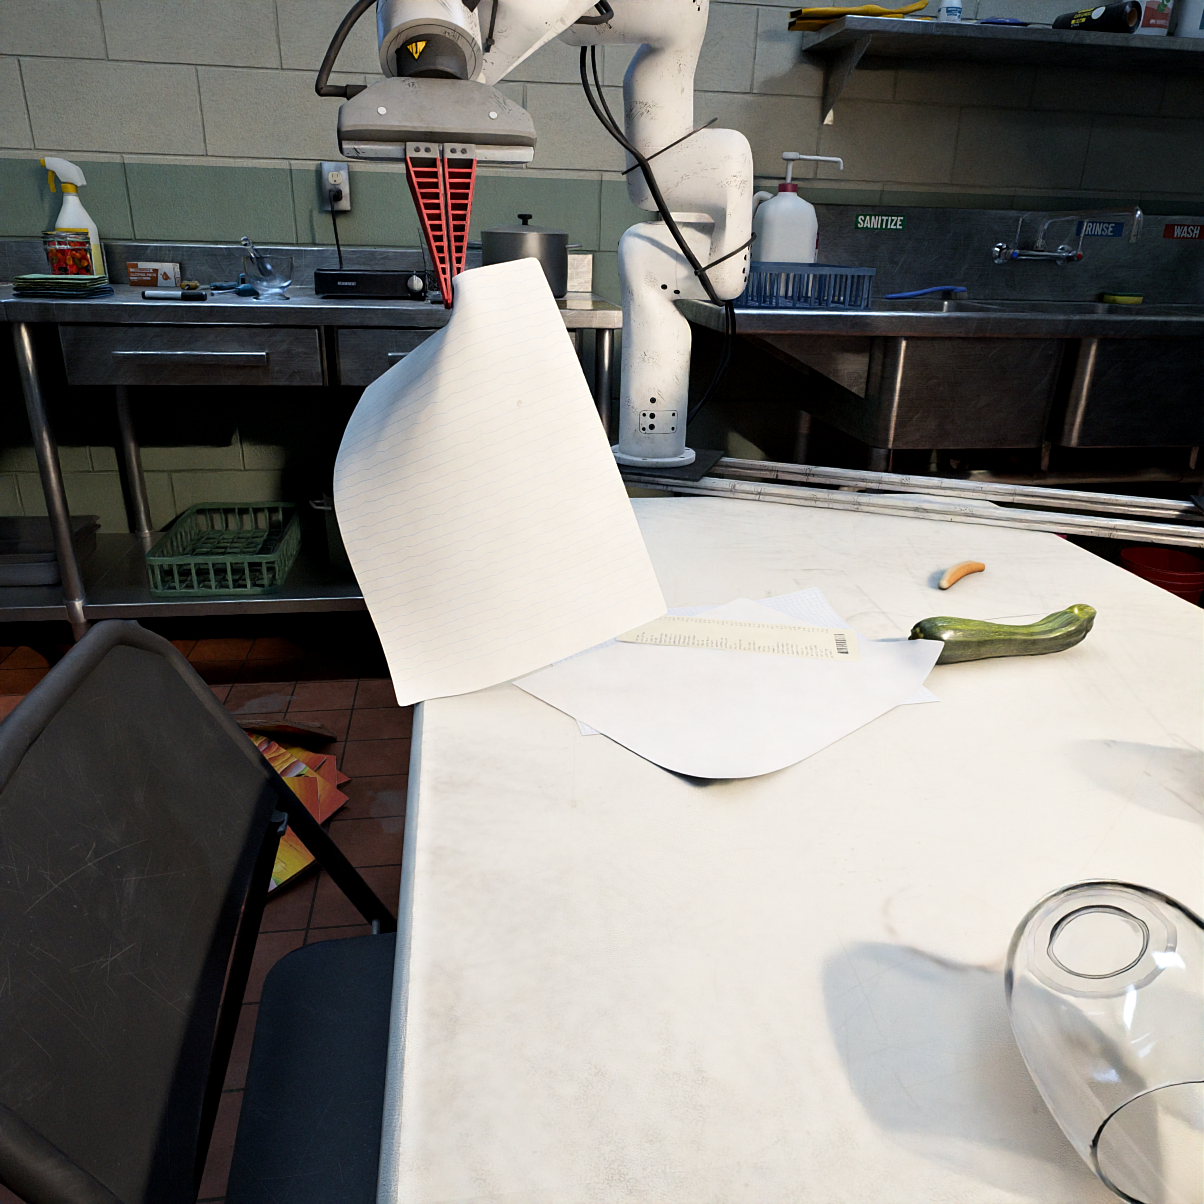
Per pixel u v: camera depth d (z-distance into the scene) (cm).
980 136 263.5
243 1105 71.3
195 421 260.5
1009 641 76.8
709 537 108.0
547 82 242.3
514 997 42.4
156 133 233.6
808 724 66.8
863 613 87.2
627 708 68.2
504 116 66.5
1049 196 272.7
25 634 256.2
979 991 43.5
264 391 260.3
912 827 55.5
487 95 66.7
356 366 200.1
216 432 262.5
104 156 233.8
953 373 216.0
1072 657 79.1
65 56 224.9
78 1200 42.1
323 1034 77.7
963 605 89.8
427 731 64.6
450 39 66.7
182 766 72.7
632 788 58.7
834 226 262.4
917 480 128.8
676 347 124.2
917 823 55.9
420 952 44.9
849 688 72.2
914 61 253.7
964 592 93.2
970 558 103.3
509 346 64.0
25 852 52.3
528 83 241.8
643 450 128.9
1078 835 55.2
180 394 257.3
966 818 56.5
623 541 69.6
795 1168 35.0
